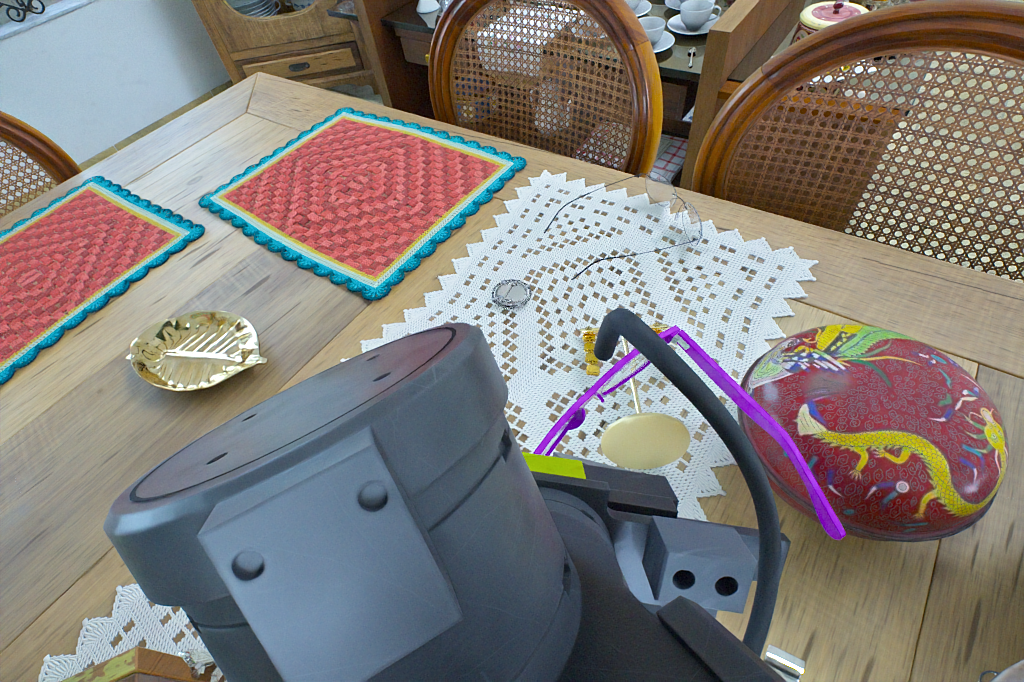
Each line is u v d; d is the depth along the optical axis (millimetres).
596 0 691
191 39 2578
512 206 664
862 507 314
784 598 358
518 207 661
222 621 64
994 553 359
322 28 2372
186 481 66
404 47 1920
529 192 678
